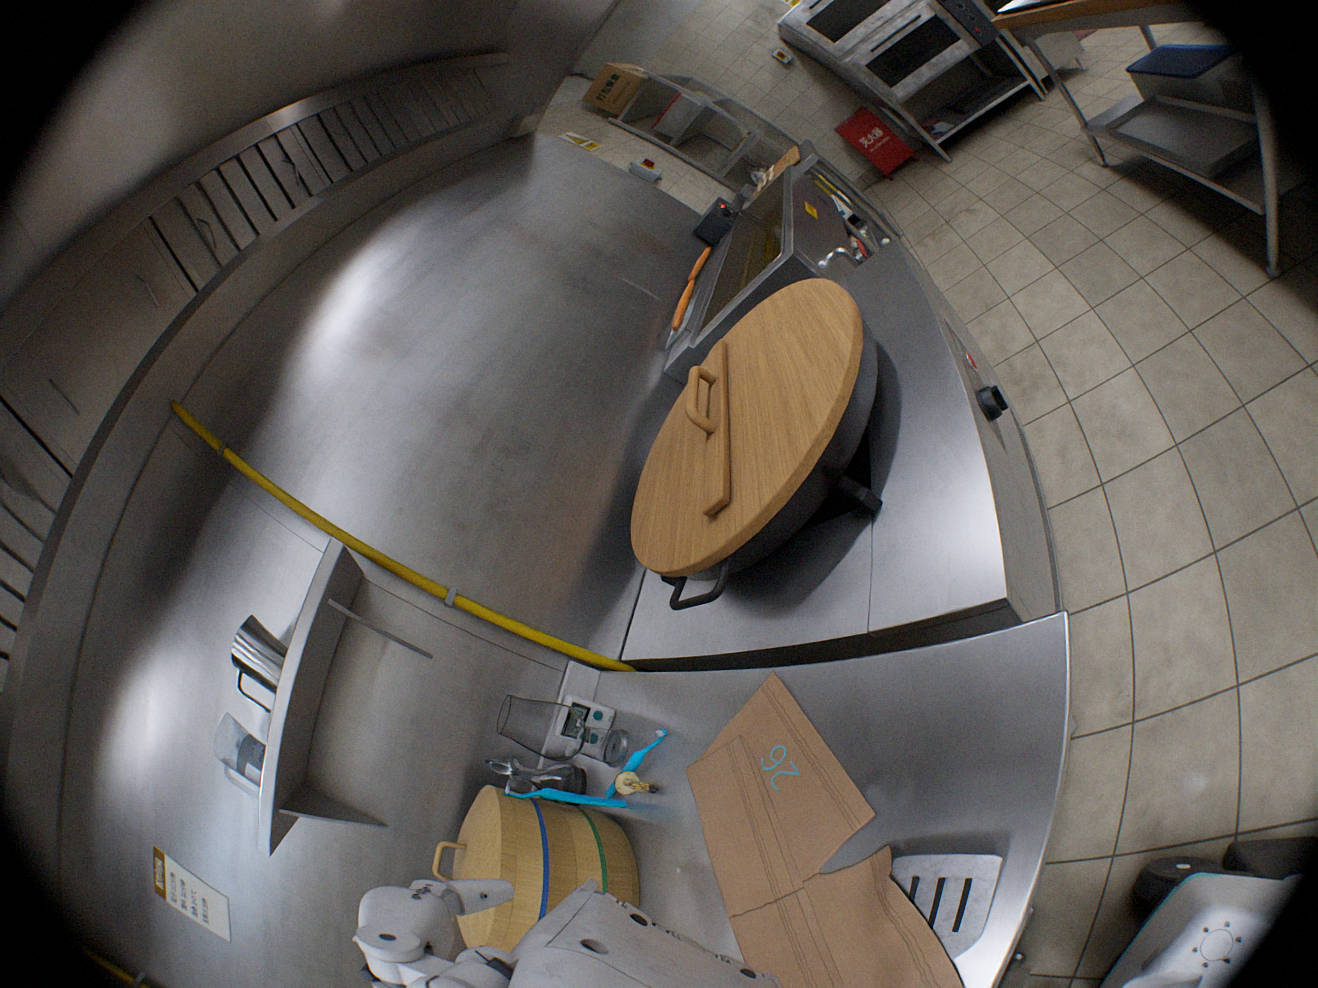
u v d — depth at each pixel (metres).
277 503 0.529
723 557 0.493
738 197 1.956
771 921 0.208
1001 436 0.436
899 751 0.236
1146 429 0.466
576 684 0.725
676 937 0.075
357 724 0.505
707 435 0.614
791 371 0.512
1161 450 0.413
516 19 0.686
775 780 0.315
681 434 0.770
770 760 0.334
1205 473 0.264
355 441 0.654
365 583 0.600
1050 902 0.217
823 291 0.528
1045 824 0.103
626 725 0.586
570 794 0.451
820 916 0.183
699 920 0.263
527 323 0.952
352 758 0.473
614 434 0.982
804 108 2.022
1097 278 0.615
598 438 0.955
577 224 1.182
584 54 1.800
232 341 0.490
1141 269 0.408
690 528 0.563
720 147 2.460
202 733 0.276
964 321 1.251
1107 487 0.583
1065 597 0.630
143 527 0.284
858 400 0.429
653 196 1.509
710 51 1.695
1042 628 0.181
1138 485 0.482
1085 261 0.658
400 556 0.652
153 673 0.229
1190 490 0.311
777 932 0.195
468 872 0.317
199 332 0.364
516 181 1.116
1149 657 0.336
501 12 0.597
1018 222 0.990
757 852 0.274
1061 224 0.747
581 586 0.823
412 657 0.608
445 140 0.830
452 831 0.515
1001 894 0.093
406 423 0.725
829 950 0.152
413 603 0.640
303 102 0.305
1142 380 0.477
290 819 0.296
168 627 0.292
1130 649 0.397
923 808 0.189
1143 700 0.308
